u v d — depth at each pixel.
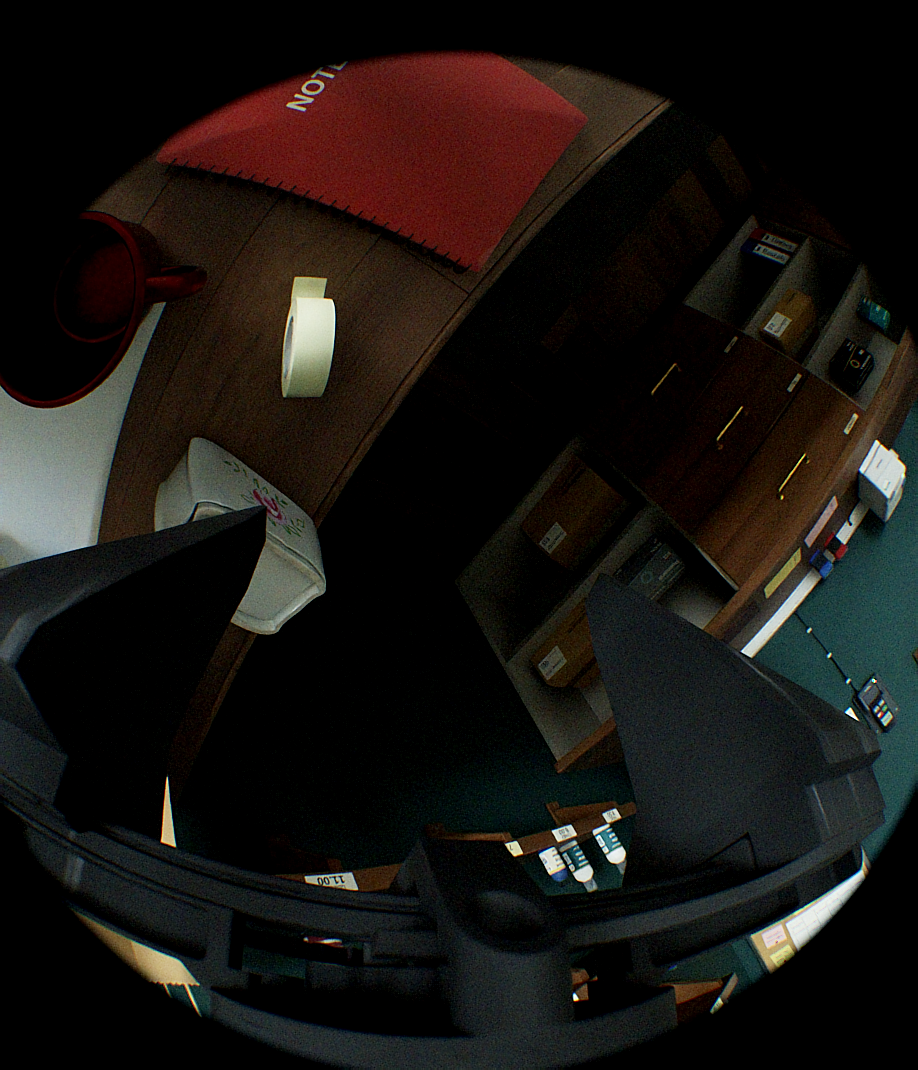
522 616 1.860
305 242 0.203
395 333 0.264
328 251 0.212
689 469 1.159
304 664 0.962
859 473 0.865
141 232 0.135
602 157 0.210
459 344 1.251
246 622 0.264
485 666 1.433
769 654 1.201
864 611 0.976
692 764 0.076
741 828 0.059
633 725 0.095
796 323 1.011
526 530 1.639
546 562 1.870
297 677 0.919
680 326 1.251
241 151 0.139
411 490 1.542
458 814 0.887
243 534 0.090
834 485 0.834
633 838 0.086
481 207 0.212
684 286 1.310
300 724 0.829
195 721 0.422
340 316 0.243
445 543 1.758
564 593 1.835
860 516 1.016
